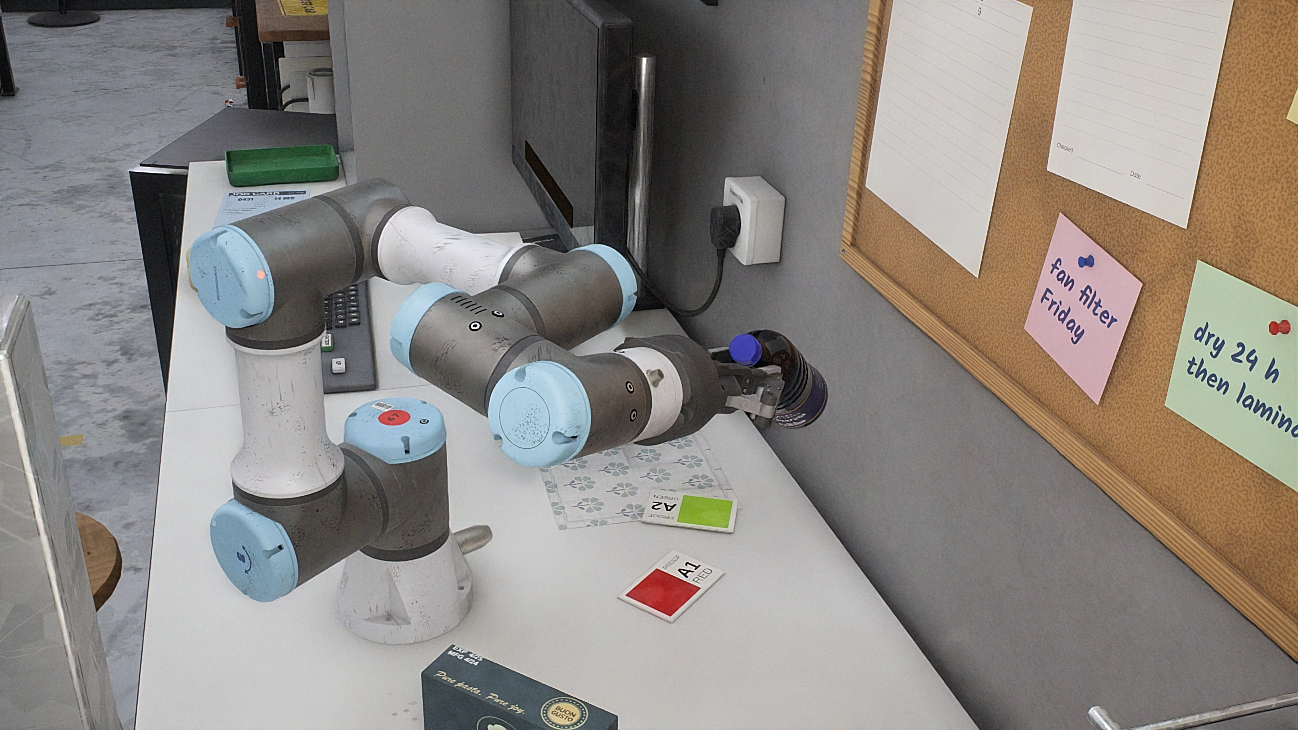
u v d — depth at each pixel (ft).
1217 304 2.423
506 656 3.693
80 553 0.929
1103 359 2.779
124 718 7.440
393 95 6.194
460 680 2.689
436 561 3.716
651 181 6.187
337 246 3.022
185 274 6.133
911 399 3.776
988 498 3.403
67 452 10.089
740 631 3.839
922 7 3.401
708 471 4.666
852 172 3.878
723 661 3.711
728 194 4.719
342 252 3.035
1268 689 2.457
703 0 5.006
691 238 5.667
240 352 3.026
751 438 4.906
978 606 3.514
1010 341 3.150
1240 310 2.366
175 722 3.397
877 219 3.788
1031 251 3.021
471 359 2.505
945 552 3.667
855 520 4.256
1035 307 3.012
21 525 0.818
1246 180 2.326
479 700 2.641
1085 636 3.032
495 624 3.823
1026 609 3.275
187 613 3.813
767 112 4.646
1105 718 1.232
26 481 0.806
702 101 5.334
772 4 4.498
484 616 3.855
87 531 5.715
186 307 5.791
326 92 11.967
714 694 3.581
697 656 3.726
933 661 3.809
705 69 5.257
